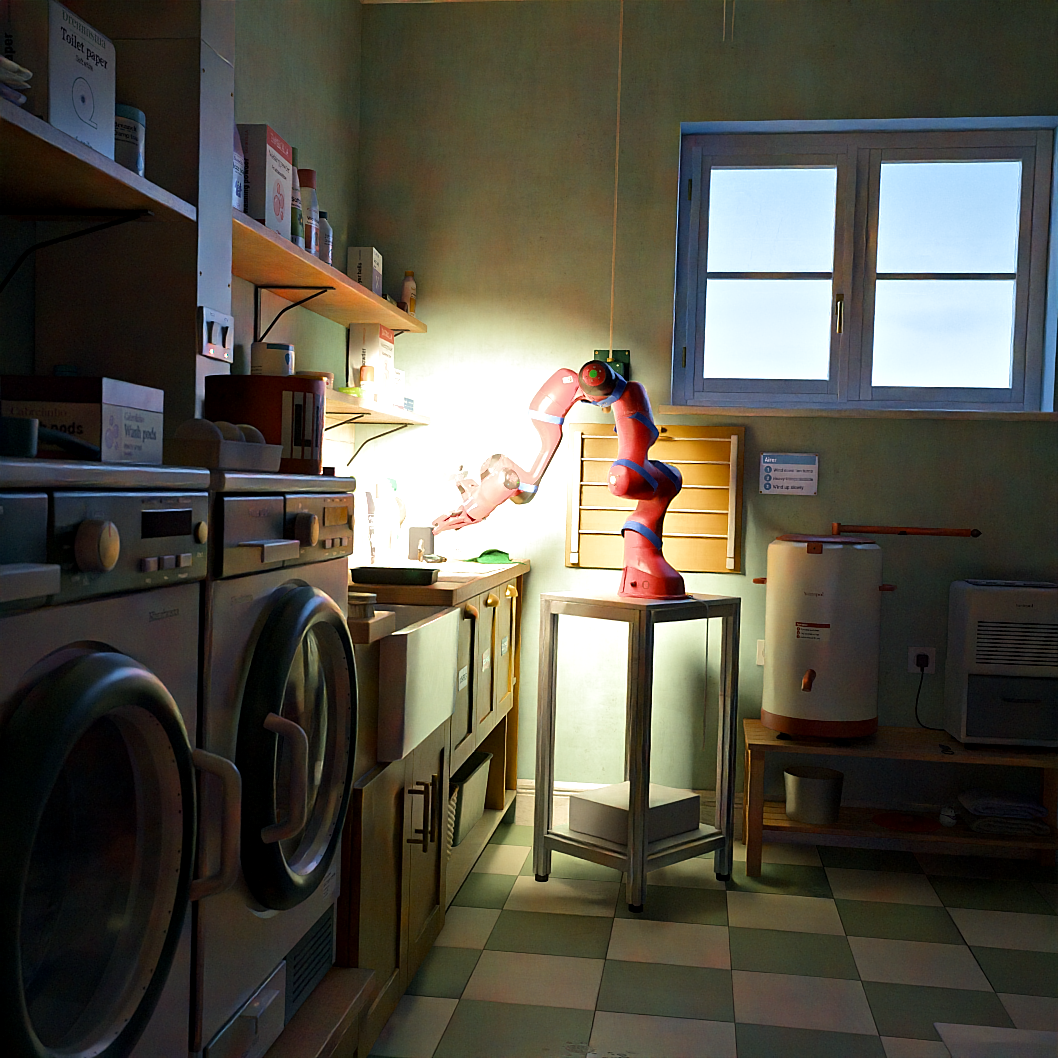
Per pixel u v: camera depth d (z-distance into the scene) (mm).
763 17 4085
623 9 4144
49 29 1736
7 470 1056
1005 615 3710
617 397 3651
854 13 4047
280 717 1624
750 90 4097
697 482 4139
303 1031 1933
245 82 3226
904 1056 2593
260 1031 1778
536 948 3125
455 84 4225
